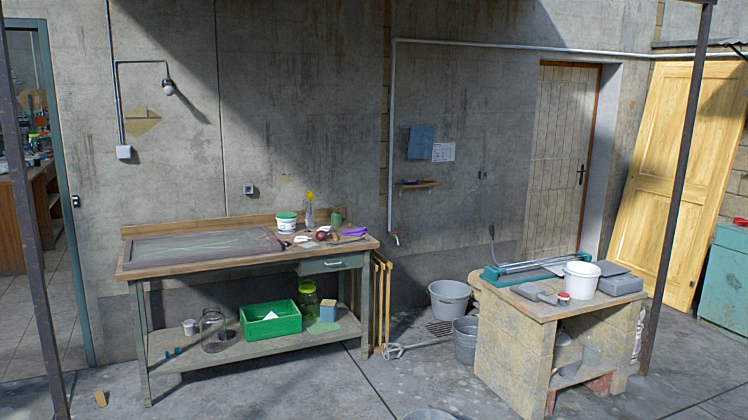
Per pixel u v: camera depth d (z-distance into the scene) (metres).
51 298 4.094
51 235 5.211
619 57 4.327
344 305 3.617
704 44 2.597
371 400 2.879
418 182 3.752
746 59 3.373
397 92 3.538
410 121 3.638
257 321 3.051
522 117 4.049
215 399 2.854
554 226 4.837
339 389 2.978
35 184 5.033
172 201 3.094
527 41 3.885
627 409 2.813
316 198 3.487
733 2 4.781
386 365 3.239
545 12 3.887
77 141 2.795
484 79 3.809
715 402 2.871
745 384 3.047
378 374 3.137
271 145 3.263
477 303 3.959
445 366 3.238
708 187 3.909
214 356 2.904
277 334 3.127
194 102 3.003
